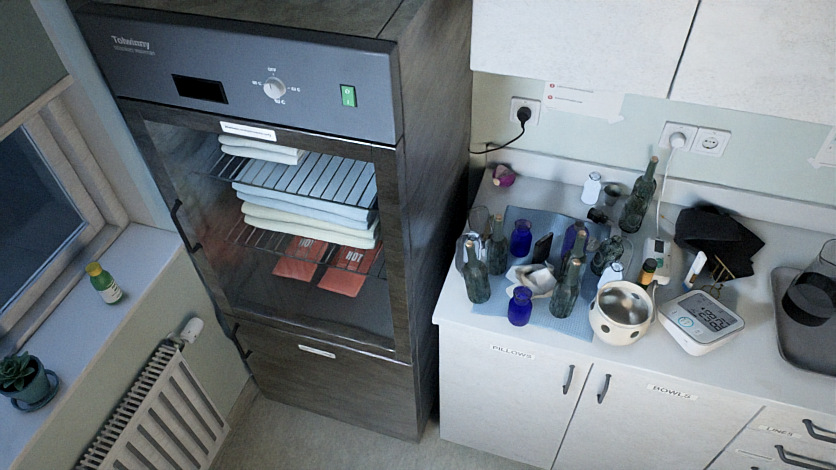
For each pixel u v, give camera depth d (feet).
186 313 5.704
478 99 5.428
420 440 7.008
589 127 5.273
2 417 4.120
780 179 5.040
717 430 4.758
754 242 5.111
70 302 4.818
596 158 5.498
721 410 4.530
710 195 5.317
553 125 5.379
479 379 5.364
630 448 5.444
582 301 4.774
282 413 7.290
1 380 3.993
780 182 5.062
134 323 4.982
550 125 5.390
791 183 5.034
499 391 5.414
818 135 4.639
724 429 4.715
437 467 6.780
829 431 4.296
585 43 3.525
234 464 6.859
